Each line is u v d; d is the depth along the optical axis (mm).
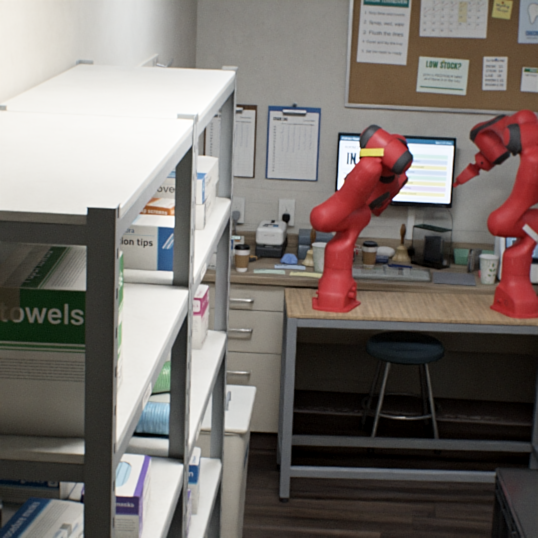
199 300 3476
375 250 6078
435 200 6276
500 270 5923
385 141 5313
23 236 1793
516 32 6171
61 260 2017
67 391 1895
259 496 5629
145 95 2973
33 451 1858
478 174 5918
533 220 5493
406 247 6409
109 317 1807
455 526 5421
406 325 5424
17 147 2259
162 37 5166
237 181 6410
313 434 6333
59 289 1864
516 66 6203
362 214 5505
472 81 6230
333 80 6281
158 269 2821
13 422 1907
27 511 2310
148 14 4788
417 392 6580
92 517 1870
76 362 1886
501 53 6195
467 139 6302
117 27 4178
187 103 2873
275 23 6241
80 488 2631
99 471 1855
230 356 6001
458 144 6310
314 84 6290
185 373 2756
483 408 6567
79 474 1860
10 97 2914
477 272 6109
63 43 3415
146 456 2566
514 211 5449
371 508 5557
